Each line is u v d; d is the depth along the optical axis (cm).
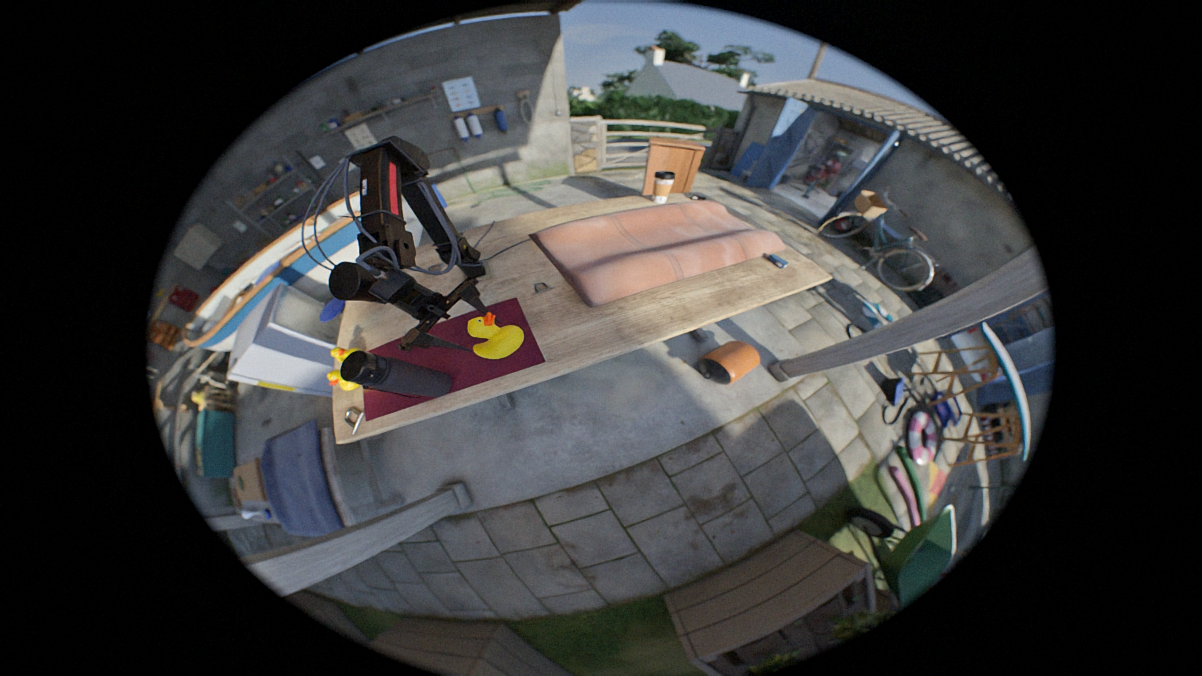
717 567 63.4
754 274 55.3
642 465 94.5
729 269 55.9
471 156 193.5
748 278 54.3
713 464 93.3
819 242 195.2
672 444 99.2
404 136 123.9
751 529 73.6
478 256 47.9
